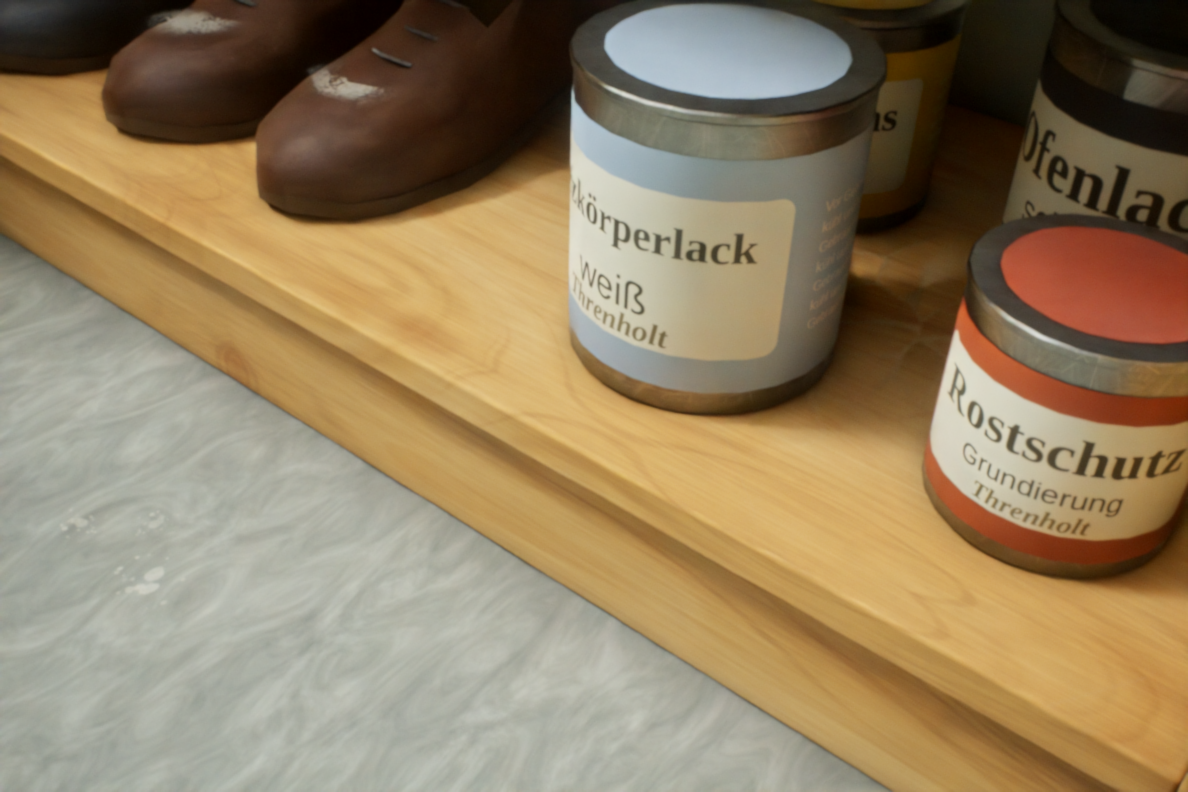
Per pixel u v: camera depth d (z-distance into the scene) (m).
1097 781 0.382
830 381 0.494
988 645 0.386
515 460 0.504
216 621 0.505
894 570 0.411
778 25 0.460
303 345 0.572
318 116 0.582
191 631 0.500
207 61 0.635
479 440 0.514
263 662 0.489
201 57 0.636
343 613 0.510
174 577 0.524
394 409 0.546
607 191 0.436
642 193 0.425
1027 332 0.367
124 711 0.468
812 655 0.441
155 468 0.579
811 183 0.421
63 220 0.677
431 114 0.591
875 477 0.449
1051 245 0.406
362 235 0.576
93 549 0.536
